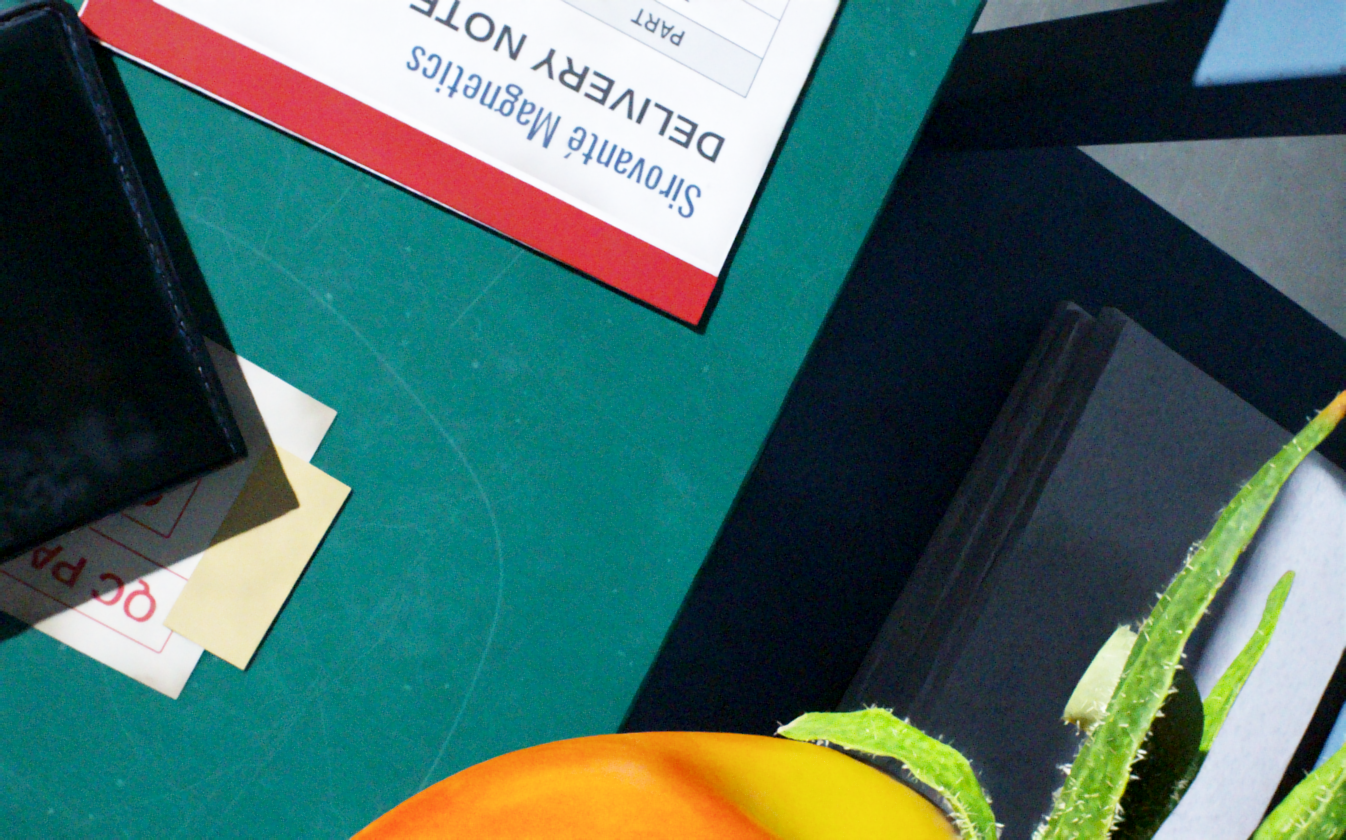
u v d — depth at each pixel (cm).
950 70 40.0
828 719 8.2
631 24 36.9
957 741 65.6
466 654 37.5
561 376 37.5
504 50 36.0
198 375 33.7
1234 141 134.1
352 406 36.0
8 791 34.3
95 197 32.7
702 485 39.0
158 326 33.2
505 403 37.2
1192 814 70.2
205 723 35.6
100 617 34.6
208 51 33.9
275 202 34.9
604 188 37.1
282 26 34.4
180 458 33.6
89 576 34.4
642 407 38.2
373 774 37.1
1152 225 73.1
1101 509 66.7
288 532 35.7
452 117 35.8
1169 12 52.9
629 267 37.5
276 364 35.3
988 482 69.0
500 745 38.0
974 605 66.1
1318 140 137.1
